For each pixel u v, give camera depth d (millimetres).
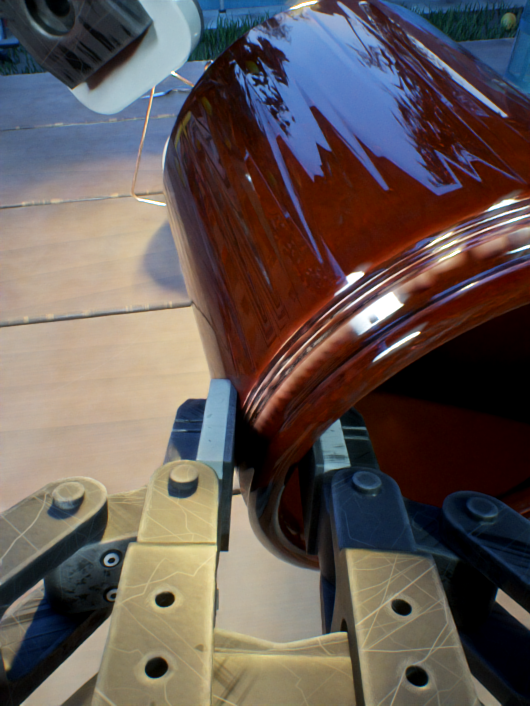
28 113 730
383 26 163
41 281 497
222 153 160
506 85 144
